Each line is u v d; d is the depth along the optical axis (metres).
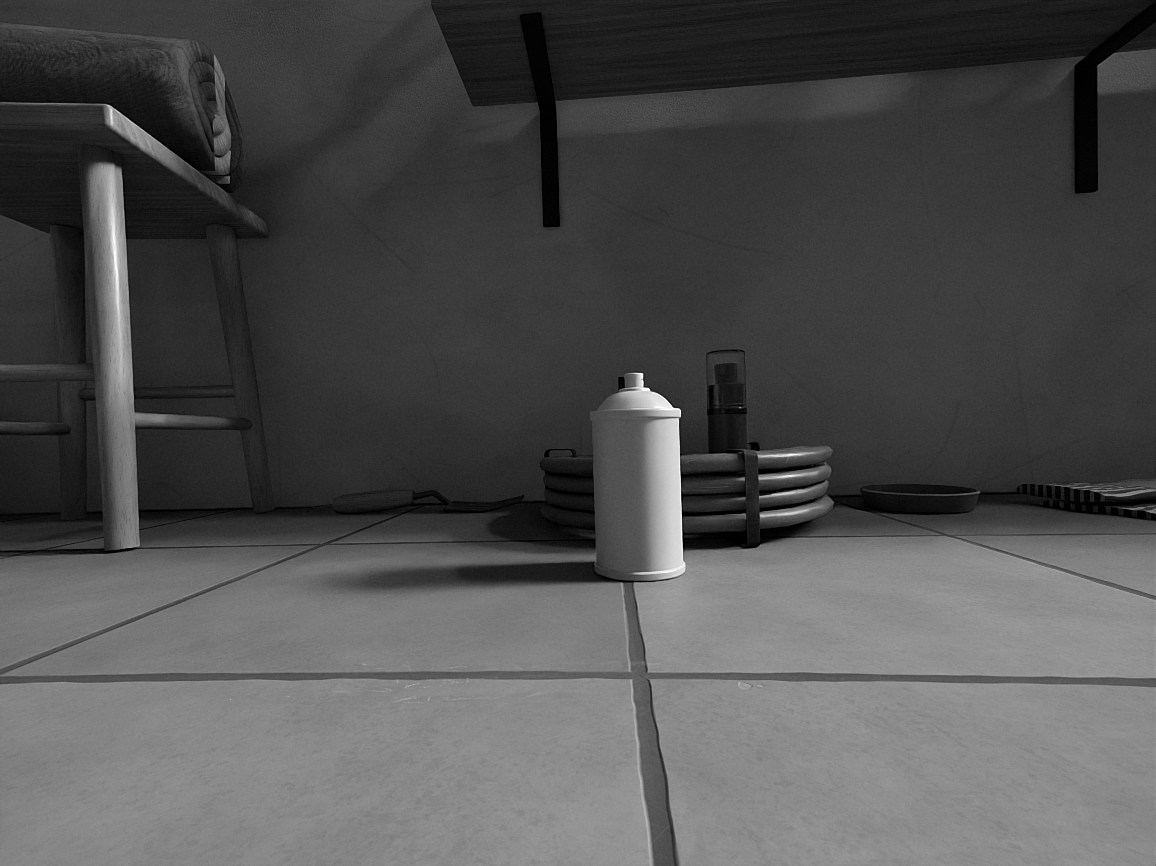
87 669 0.263
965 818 0.147
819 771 0.168
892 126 0.803
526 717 0.204
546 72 0.742
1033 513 0.624
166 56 0.630
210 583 0.415
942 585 0.356
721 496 0.484
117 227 0.579
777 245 0.815
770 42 0.712
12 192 0.676
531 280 0.841
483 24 0.665
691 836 0.143
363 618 0.322
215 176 0.732
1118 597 0.326
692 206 0.824
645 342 0.830
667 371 0.828
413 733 0.195
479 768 0.174
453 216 0.849
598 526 0.403
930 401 0.801
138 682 0.246
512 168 0.843
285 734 0.198
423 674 0.243
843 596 0.338
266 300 0.871
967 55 0.754
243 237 0.833
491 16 0.653
